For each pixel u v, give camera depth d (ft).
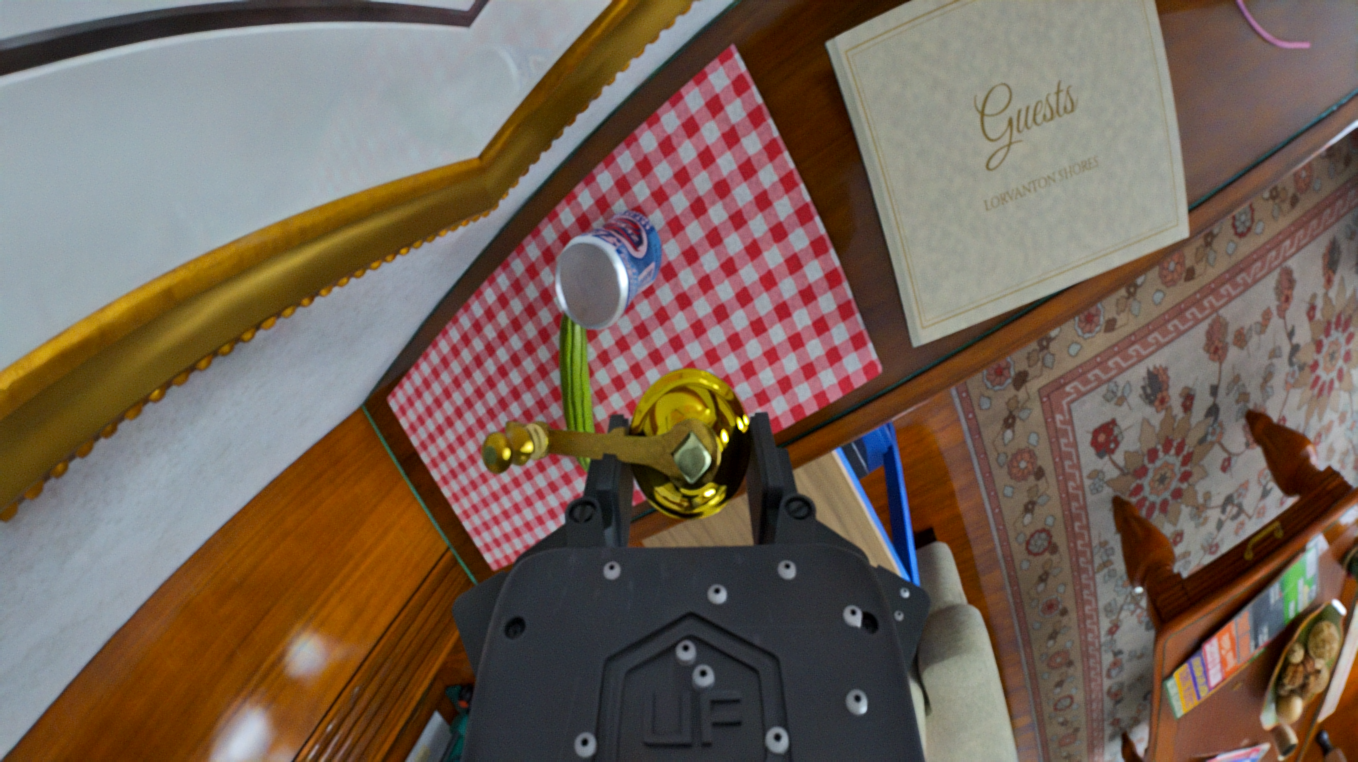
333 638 1.917
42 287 0.171
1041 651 4.657
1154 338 3.150
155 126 0.206
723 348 1.696
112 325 0.263
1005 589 4.522
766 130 1.387
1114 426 3.541
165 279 0.315
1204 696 2.379
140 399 0.321
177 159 0.247
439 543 2.628
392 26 0.361
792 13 1.262
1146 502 3.655
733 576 0.368
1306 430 2.666
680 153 1.485
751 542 2.657
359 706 1.917
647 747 0.270
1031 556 4.271
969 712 3.293
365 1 0.312
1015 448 3.938
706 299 1.646
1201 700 2.411
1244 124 0.864
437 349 2.088
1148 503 3.650
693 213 1.548
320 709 1.734
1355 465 2.416
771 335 1.628
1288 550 1.812
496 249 1.841
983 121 1.143
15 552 0.324
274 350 0.904
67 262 0.187
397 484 2.517
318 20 0.282
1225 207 0.974
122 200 0.214
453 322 2.001
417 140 0.580
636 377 1.839
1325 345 2.339
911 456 4.303
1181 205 0.995
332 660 1.873
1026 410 3.784
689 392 0.578
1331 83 0.633
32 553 0.374
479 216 0.929
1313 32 0.617
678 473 0.540
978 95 1.122
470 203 0.834
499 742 0.270
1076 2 0.927
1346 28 0.534
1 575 0.302
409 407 2.296
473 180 0.820
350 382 1.821
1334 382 2.369
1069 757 5.188
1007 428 3.899
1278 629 1.932
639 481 0.599
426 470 2.491
